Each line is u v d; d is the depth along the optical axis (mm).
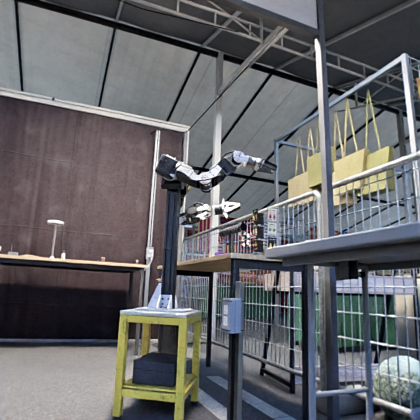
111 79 5407
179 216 1890
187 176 1692
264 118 6412
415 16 3371
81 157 3956
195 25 4338
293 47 4548
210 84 5588
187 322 1574
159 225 4154
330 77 5346
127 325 1617
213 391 2054
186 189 1941
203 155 7420
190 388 1640
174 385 1577
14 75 5214
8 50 4806
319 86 1949
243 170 8030
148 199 4163
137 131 4271
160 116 6246
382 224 11506
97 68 5198
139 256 3998
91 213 3885
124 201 4054
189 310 1789
